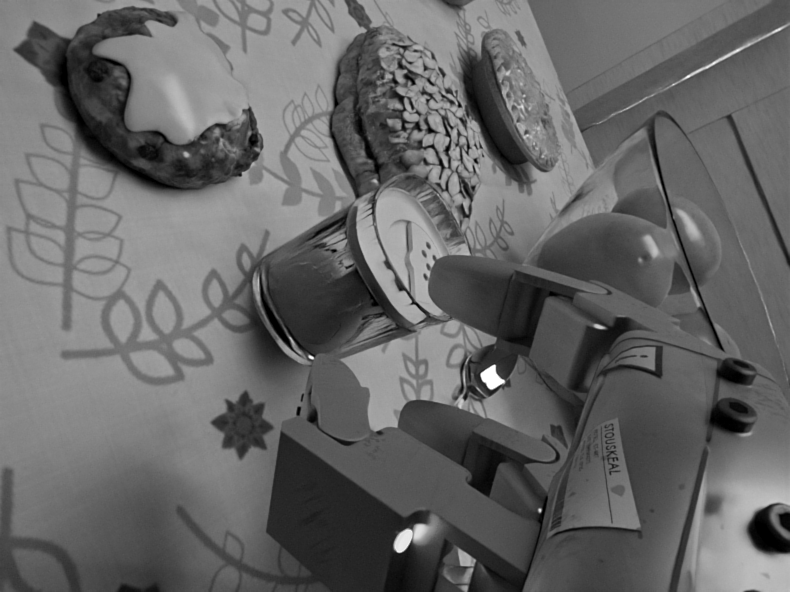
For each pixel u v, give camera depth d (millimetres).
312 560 114
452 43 509
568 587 74
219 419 220
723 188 988
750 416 90
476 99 502
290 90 316
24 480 167
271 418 238
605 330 145
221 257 245
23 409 172
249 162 247
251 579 210
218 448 216
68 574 168
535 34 718
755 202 965
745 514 79
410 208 247
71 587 167
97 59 205
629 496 82
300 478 114
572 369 149
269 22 321
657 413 95
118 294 206
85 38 209
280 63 317
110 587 175
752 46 921
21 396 173
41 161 200
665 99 1008
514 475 175
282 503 118
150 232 223
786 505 77
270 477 229
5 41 203
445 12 519
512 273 177
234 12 301
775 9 793
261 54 307
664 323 144
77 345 190
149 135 211
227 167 235
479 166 345
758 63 920
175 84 212
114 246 210
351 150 323
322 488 110
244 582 207
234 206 259
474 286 181
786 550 75
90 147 215
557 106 692
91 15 234
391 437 121
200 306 230
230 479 216
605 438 93
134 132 208
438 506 101
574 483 90
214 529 205
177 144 215
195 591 193
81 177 209
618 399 100
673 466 85
